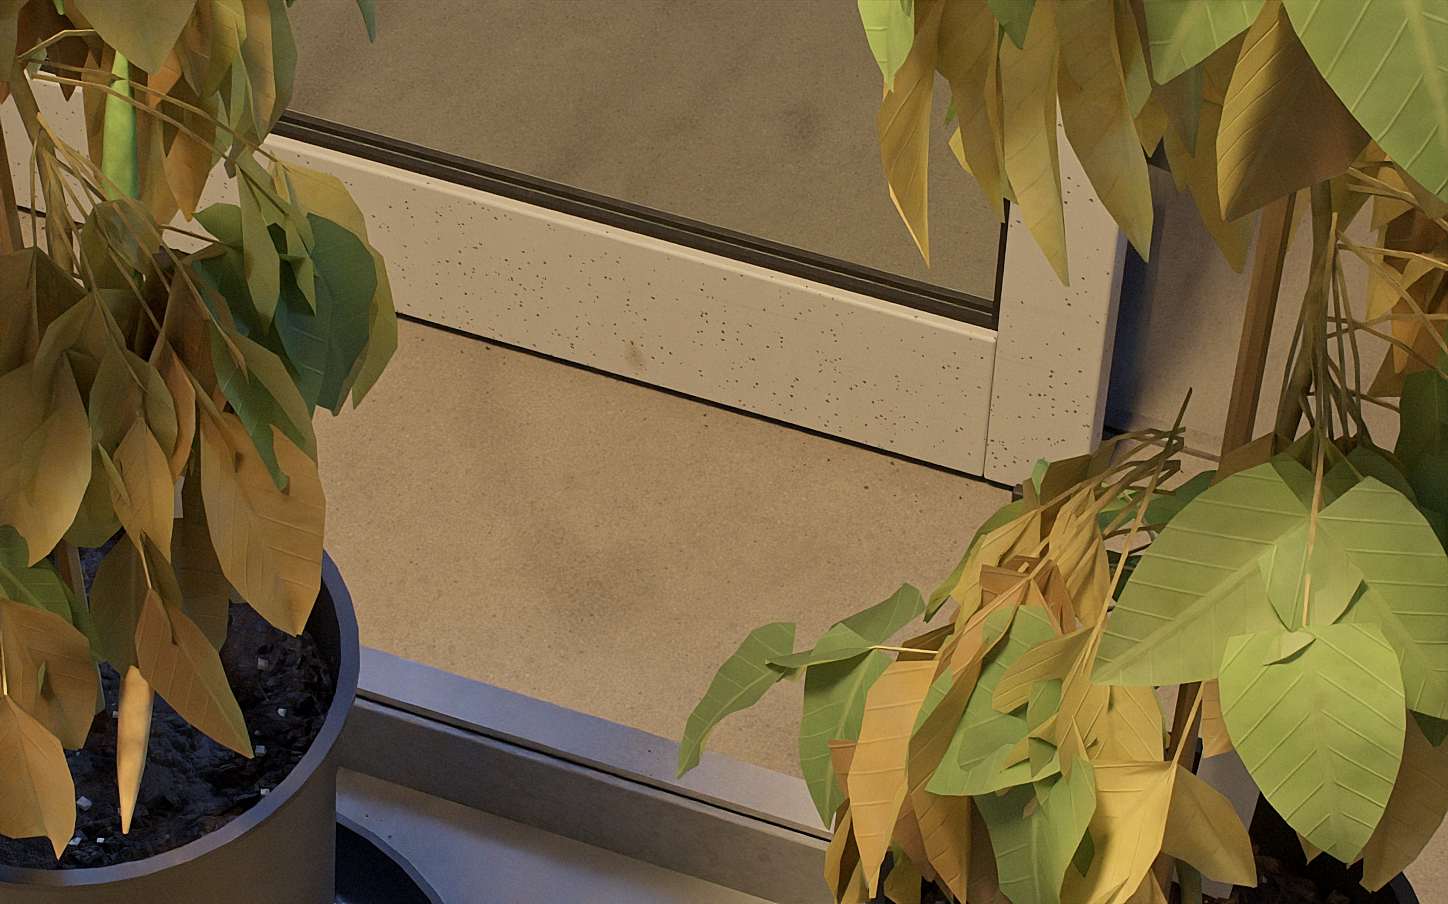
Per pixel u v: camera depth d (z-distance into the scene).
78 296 0.954
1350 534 0.791
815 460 2.492
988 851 0.941
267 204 0.974
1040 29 0.746
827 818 1.019
